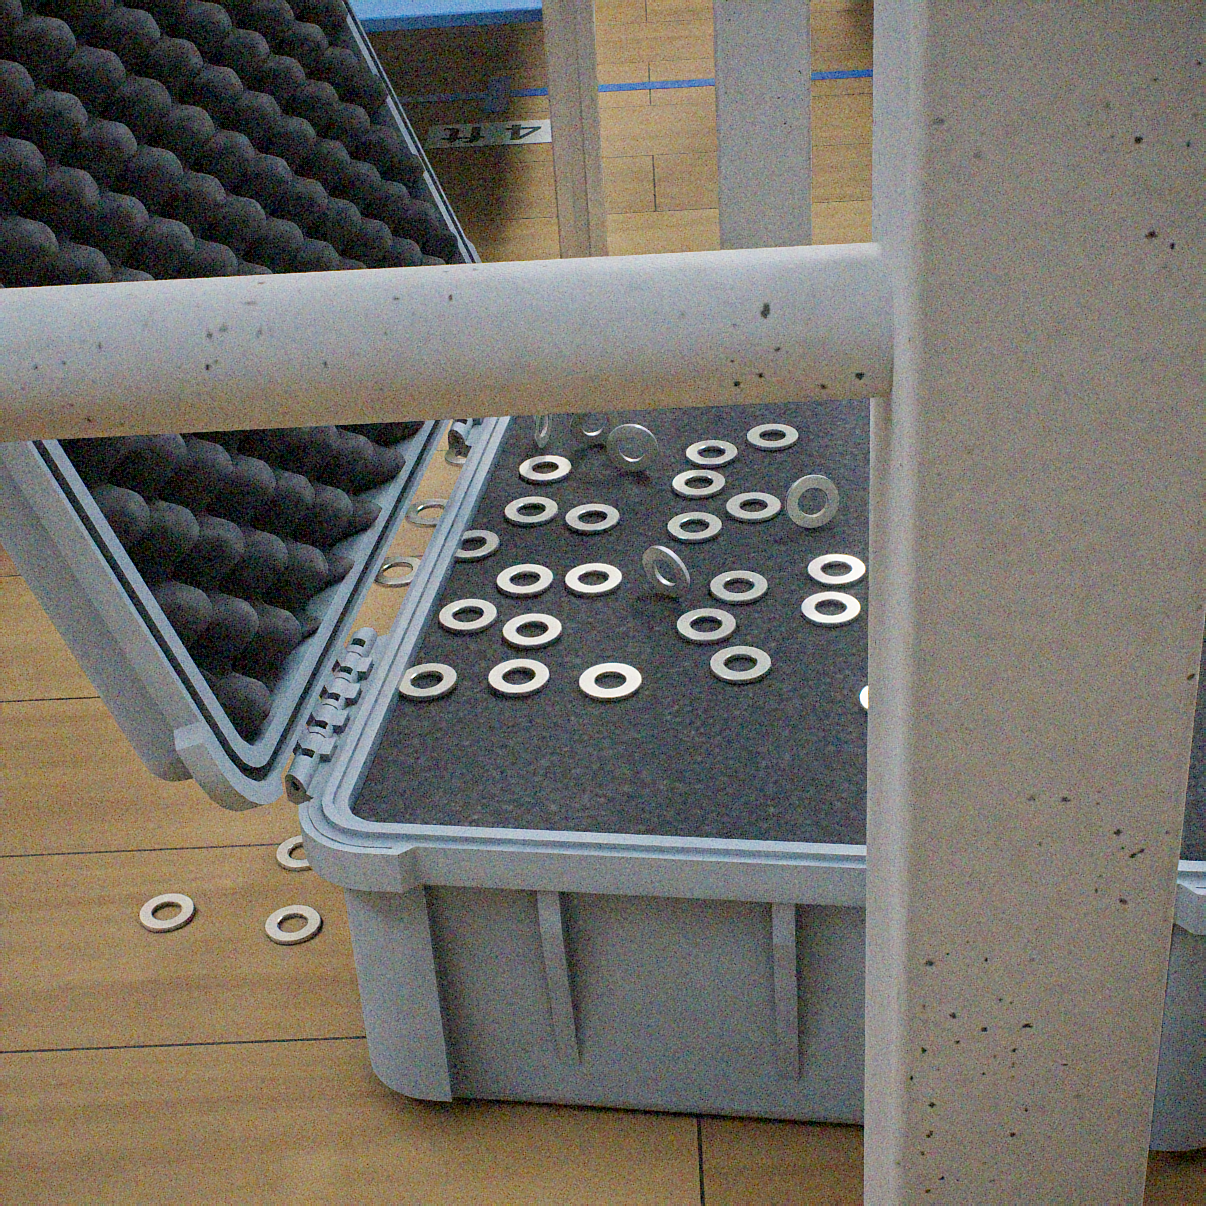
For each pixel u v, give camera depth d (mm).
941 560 426
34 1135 944
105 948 1053
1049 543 424
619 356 421
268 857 1109
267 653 908
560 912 858
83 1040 996
